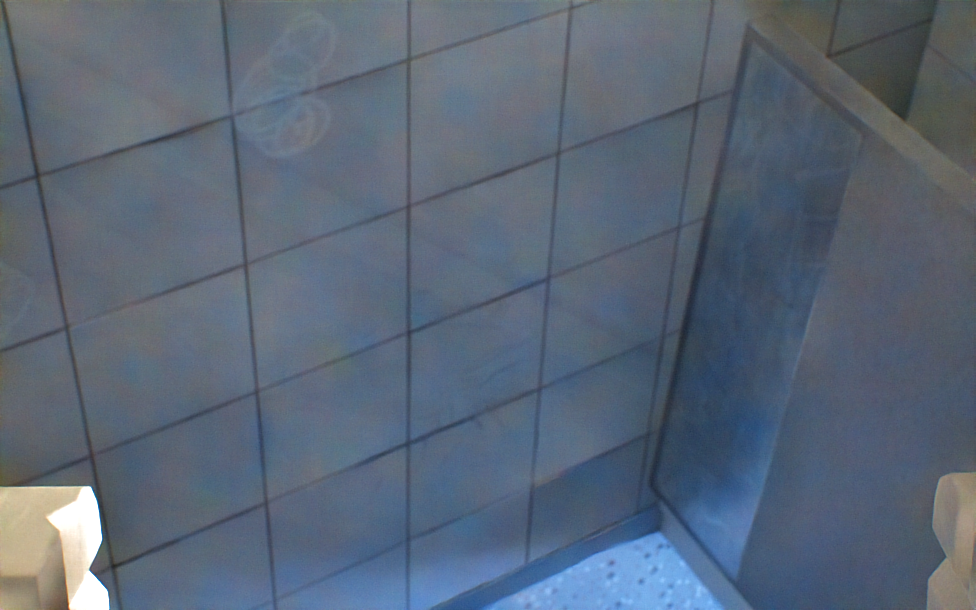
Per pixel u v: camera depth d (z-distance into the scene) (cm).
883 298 197.3
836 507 218.1
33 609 11.8
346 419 212.6
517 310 217.1
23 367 178.9
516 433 234.2
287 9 167.6
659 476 255.6
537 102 194.8
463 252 204.4
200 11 162.4
